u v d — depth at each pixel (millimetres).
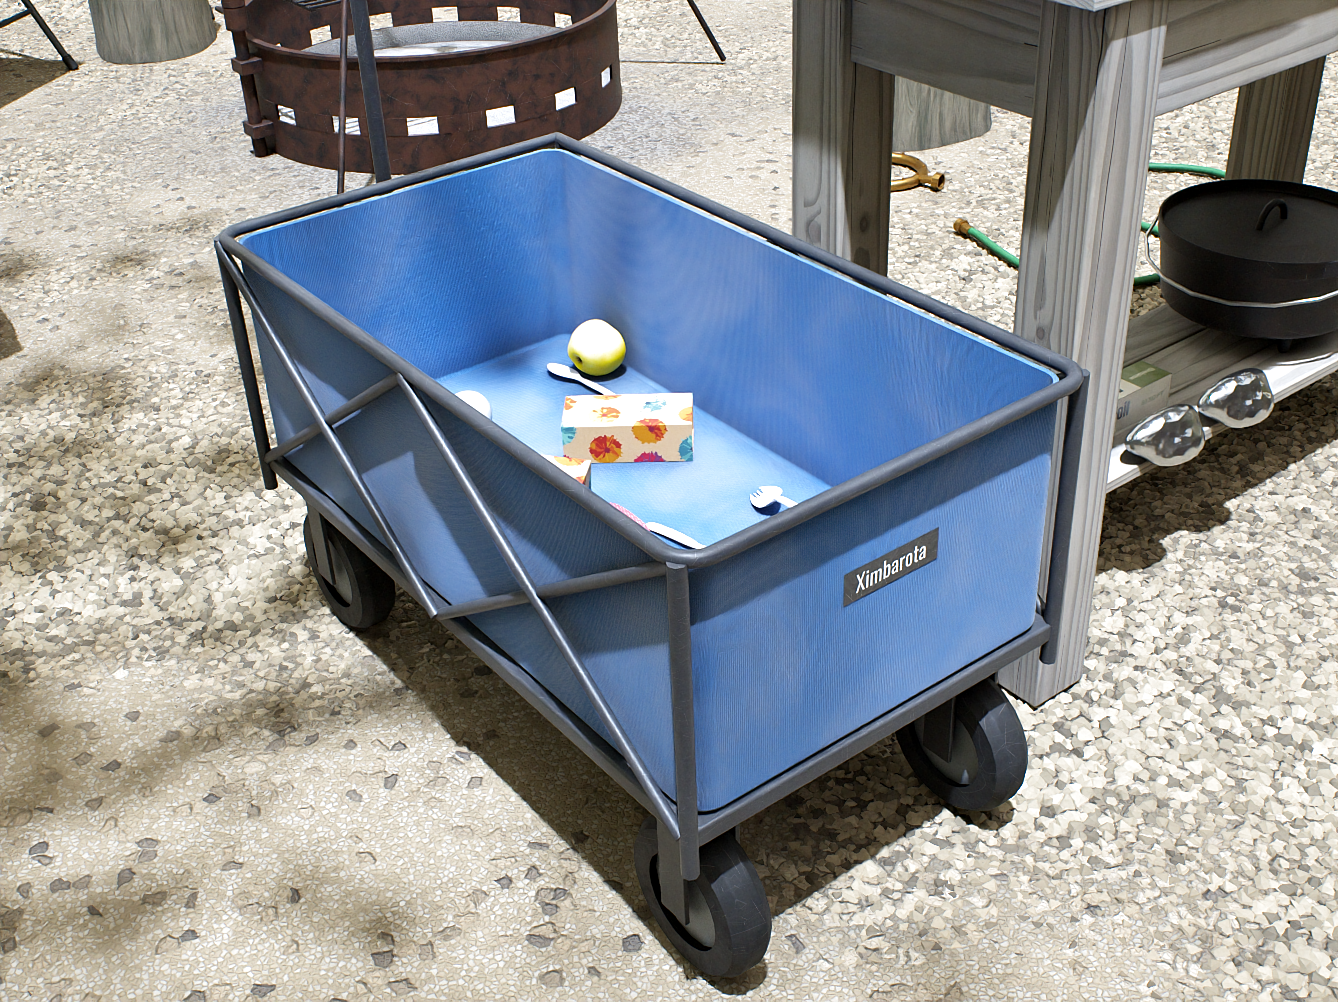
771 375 1891
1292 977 1581
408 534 1750
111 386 2767
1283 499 2323
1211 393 2084
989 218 3249
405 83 3472
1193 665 2005
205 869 1763
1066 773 1842
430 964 1636
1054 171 1609
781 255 1792
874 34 1764
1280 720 1910
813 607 1401
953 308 1618
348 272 1991
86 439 2608
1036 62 1578
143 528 2378
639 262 2038
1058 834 1766
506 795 1845
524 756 1902
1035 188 1638
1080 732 1902
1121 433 2101
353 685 2035
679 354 2039
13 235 3365
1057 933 1641
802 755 1485
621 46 4368
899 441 1740
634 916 1680
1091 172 1571
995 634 1609
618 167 2014
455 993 1602
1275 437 2474
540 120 3620
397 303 2056
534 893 1714
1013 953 1620
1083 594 1897
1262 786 1815
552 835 1787
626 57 4274
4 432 2642
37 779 1900
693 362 2019
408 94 3486
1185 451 2020
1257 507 2307
